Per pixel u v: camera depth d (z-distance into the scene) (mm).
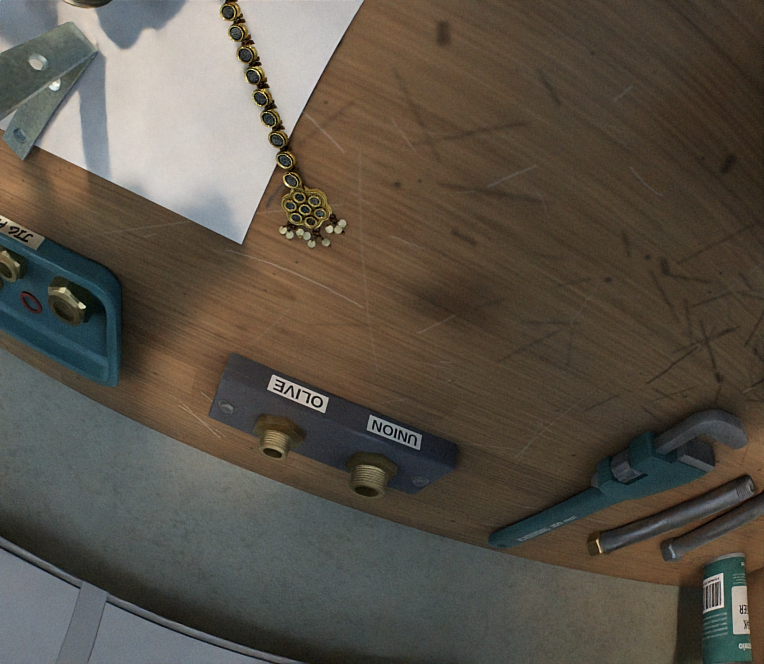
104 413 436
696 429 286
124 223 249
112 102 188
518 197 206
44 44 138
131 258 270
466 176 203
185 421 418
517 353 282
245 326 301
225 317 298
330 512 497
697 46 137
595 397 302
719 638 454
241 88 182
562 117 175
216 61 172
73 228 257
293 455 428
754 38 128
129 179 223
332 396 340
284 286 270
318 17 156
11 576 281
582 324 256
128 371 371
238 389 316
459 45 160
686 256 211
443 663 453
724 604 478
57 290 275
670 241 207
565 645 522
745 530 456
